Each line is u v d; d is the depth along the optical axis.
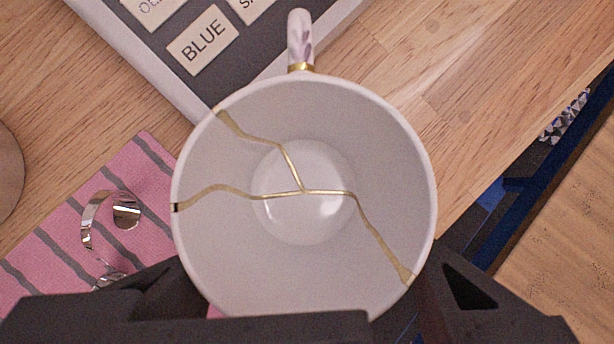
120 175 0.249
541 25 0.275
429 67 0.268
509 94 0.272
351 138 0.155
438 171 0.268
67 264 0.246
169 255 0.252
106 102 0.250
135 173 0.250
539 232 0.311
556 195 0.312
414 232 0.117
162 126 0.253
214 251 0.127
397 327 0.927
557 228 0.312
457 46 0.269
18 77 0.246
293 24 0.116
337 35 0.251
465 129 0.270
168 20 0.193
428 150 0.267
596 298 0.315
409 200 0.124
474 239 1.204
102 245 0.248
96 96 0.249
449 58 0.269
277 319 0.071
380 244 0.141
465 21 0.270
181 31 0.196
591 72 0.278
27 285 0.244
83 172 0.249
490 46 0.271
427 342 0.114
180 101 0.207
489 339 0.088
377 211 0.158
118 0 0.183
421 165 0.107
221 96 0.213
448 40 0.269
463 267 0.107
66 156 0.248
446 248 0.114
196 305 0.113
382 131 0.121
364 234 0.163
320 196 0.198
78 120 0.248
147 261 0.250
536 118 0.274
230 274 0.127
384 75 0.265
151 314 0.086
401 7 0.266
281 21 0.213
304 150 0.196
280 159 0.196
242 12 0.201
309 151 0.197
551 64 0.275
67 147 0.248
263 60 0.216
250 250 0.156
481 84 0.271
